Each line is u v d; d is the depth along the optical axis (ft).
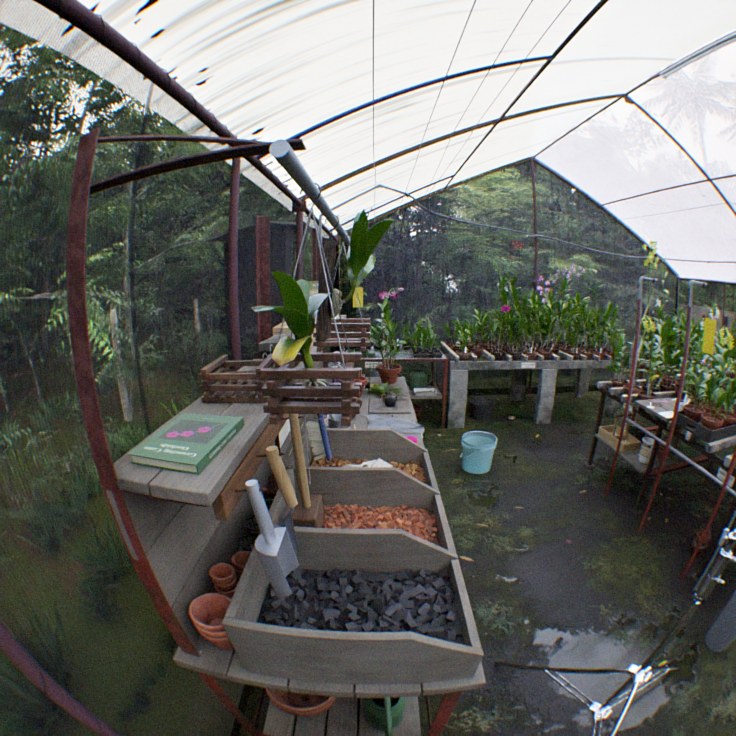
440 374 15.561
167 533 1.819
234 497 1.646
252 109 3.307
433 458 10.783
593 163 11.596
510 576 5.681
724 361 5.336
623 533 6.178
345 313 15.993
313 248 9.118
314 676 1.610
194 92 2.453
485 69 3.963
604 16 2.506
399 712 2.256
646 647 3.050
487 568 5.997
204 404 2.435
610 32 2.992
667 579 4.347
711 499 6.214
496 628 4.479
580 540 6.328
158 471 1.474
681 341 10.254
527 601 4.962
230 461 1.643
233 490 1.643
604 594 4.623
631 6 2.055
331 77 3.322
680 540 5.266
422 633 1.842
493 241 15.288
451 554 2.518
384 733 2.233
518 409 14.545
